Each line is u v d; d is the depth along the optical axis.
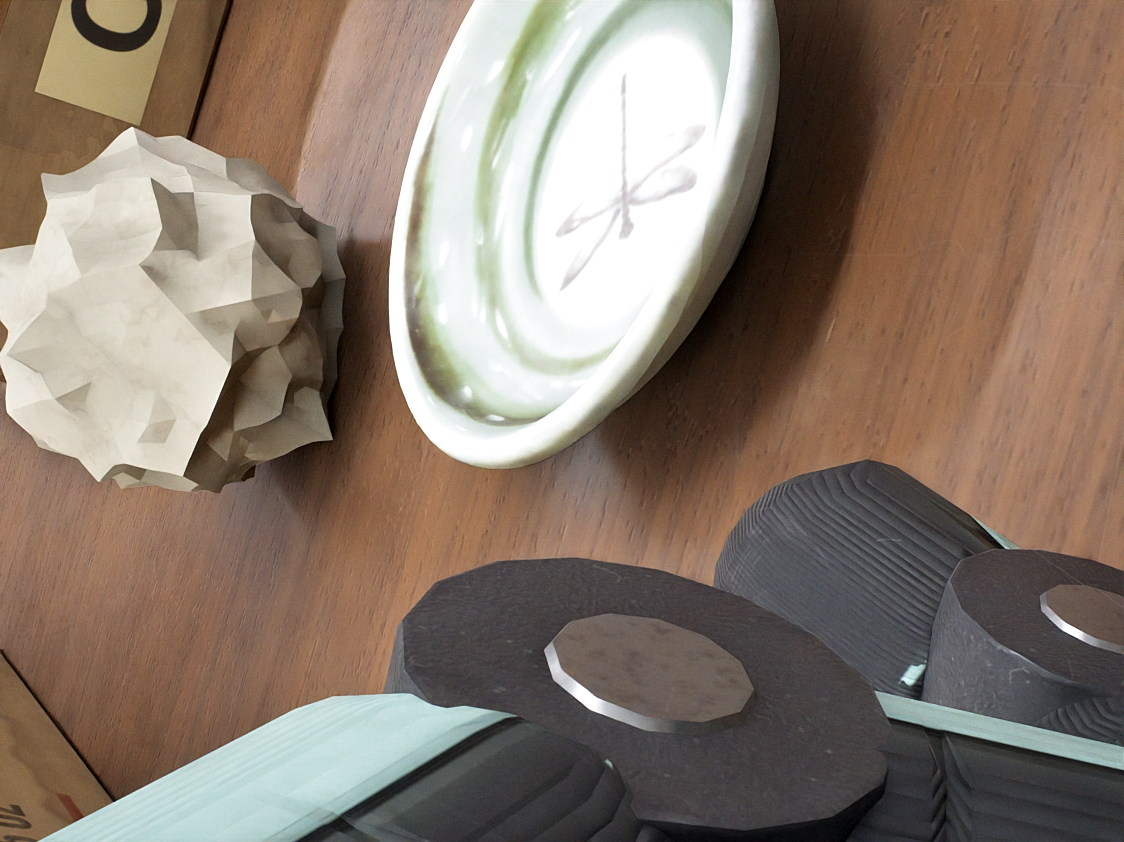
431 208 0.309
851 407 0.235
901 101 0.242
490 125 0.310
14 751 0.433
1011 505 0.207
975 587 0.136
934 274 0.228
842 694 0.084
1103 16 0.213
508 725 0.075
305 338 0.353
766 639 0.088
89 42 0.477
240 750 0.073
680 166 0.268
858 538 0.147
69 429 0.352
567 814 0.069
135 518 0.460
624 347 0.240
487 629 0.083
